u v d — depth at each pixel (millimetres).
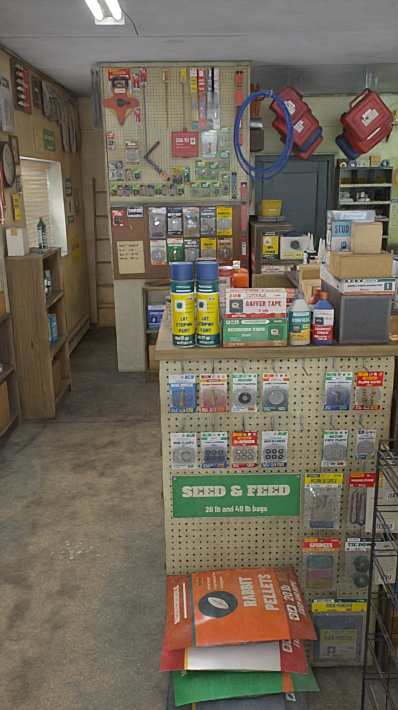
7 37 4354
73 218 7146
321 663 2379
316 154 7600
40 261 4561
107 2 2876
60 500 3645
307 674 1999
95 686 2308
